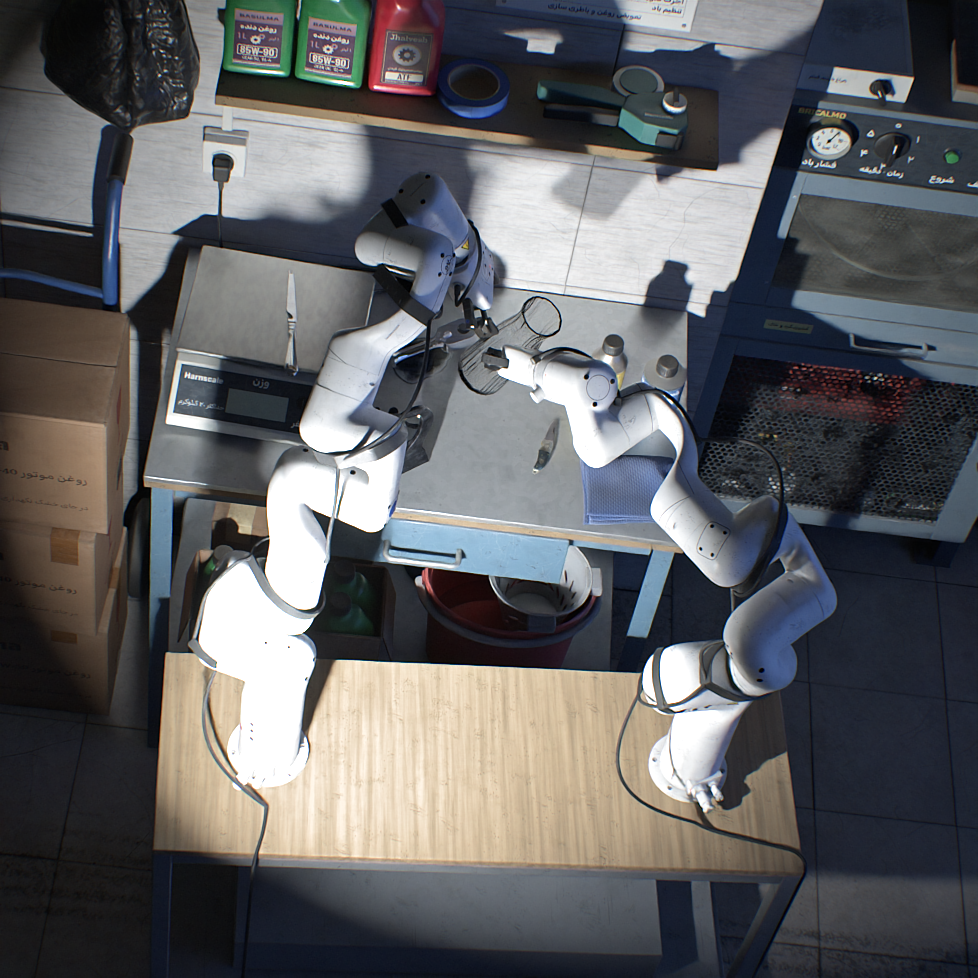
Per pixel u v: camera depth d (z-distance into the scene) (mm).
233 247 3896
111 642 4132
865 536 4773
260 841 3381
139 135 3702
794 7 3408
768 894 3562
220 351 3625
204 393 3624
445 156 3695
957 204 3908
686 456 3083
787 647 3130
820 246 4234
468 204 3777
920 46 3858
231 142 3658
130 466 4396
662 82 3481
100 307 4039
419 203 3039
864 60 3730
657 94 3455
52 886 4044
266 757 3410
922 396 4604
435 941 3789
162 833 3377
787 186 3900
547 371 3169
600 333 3884
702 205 3744
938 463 4472
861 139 3810
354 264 3909
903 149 3810
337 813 3434
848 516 4611
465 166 3710
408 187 3058
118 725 4266
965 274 4370
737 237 3797
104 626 4047
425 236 3007
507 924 3825
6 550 3846
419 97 3448
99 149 3733
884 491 4552
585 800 3501
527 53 3513
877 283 4191
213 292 3703
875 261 4230
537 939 3814
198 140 3703
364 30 3352
